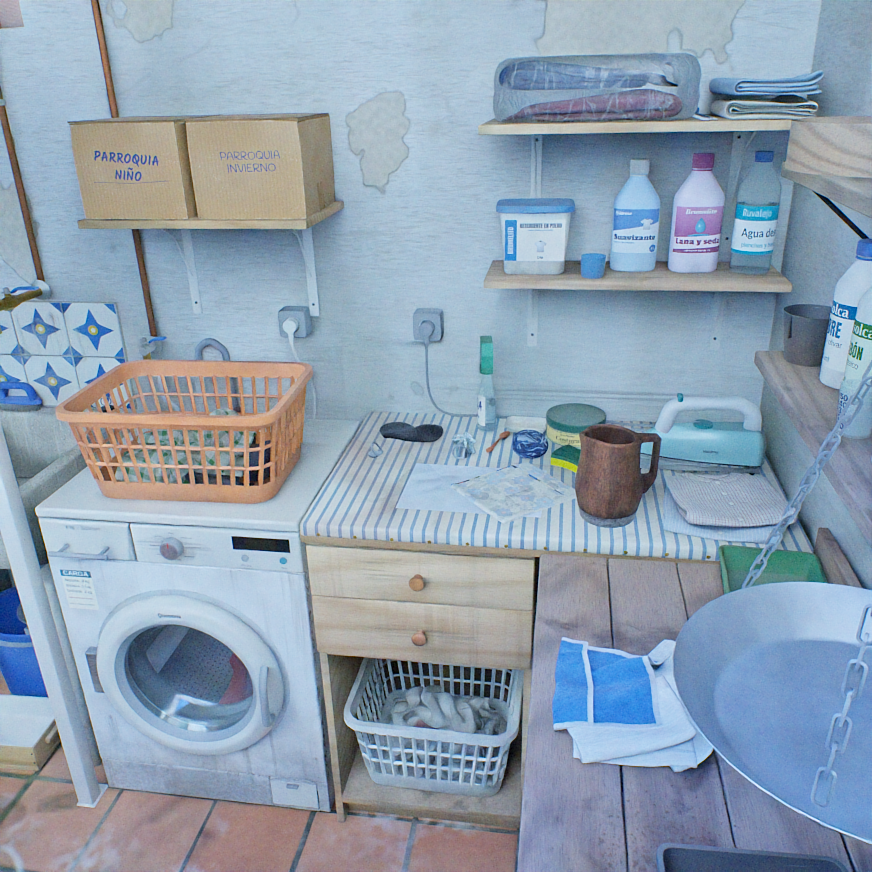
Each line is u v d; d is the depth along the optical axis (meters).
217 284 2.066
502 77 1.507
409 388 2.103
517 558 1.567
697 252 1.724
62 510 1.723
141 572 1.760
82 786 2.010
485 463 1.810
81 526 1.728
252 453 1.811
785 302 1.793
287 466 1.813
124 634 1.784
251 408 2.199
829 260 1.503
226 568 1.722
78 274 2.115
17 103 1.953
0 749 2.130
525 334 1.995
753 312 1.889
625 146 1.784
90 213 1.740
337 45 1.790
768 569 1.410
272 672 1.779
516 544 1.523
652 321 1.934
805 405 1.062
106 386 1.842
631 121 1.511
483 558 1.576
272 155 1.635
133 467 1.767
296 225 1.661
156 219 1.718
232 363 1.917
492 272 1.800
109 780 2.061
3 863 1.892
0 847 1.933
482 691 2.159
